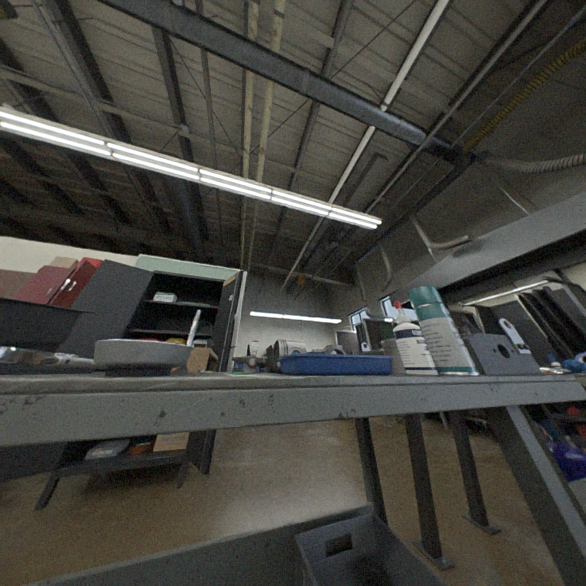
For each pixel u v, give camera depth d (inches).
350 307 273.53
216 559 18.56
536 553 33.60
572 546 10.75
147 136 134.97
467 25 90.23
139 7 62.99
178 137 126.35
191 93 113.93
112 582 16.25
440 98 114.39
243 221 160.47
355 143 138.60
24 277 84.89
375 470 27.21
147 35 94.26
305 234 230.62
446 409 9.30
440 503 46.23
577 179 92.08
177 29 67.16
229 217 204.78
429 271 124.82
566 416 73.57
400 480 55.90
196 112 121.05
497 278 115.99
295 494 49.36
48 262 92.83
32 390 5.35
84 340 58.46
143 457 53.83
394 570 18.97
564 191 95.50
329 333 309.66
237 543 19.48
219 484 53.56
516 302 105.30
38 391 5.39
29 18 89.83
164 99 115.39
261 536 20.24
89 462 50.78
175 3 63.63
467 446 44.01
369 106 87.03
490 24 90.88
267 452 74.68
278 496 48.55
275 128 130.21
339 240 238.32
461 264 106.44
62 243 249.55
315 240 222.05
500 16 88.82
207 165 152.31
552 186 99.69
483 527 38.79
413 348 12.30
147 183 165.22
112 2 62.48
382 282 215.70
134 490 50.73
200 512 42.96
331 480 55.75
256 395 7.03
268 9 80.22
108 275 69.03
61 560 32.01
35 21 90.60
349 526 21.34
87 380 5.82
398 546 18.97
